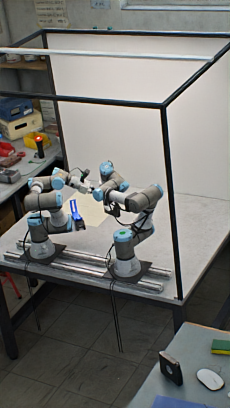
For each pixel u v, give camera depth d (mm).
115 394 3621
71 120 4050
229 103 3502
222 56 3393
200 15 4191
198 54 3450
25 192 5201
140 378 3701
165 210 3785
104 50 3702
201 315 4096
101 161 4096
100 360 3863
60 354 3948
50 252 3435
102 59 3737
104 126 3956
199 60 2995
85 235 3660
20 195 5169
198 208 3761
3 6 4878
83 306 4312
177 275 3011
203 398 2513
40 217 3241
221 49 3111
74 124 4054
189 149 3756
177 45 3480
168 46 3507
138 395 2565
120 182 3196
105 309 4259
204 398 2512
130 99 3778
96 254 3413
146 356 3845
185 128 3701
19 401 3662
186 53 3479
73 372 3805
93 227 3721
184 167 3830
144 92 3713
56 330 4140
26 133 4798
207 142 3679
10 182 4179
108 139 3989
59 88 3976
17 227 3822
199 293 4283
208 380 2556
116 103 2714
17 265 3495
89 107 3940
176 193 3937
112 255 3461
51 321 4221
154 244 3501
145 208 3032
